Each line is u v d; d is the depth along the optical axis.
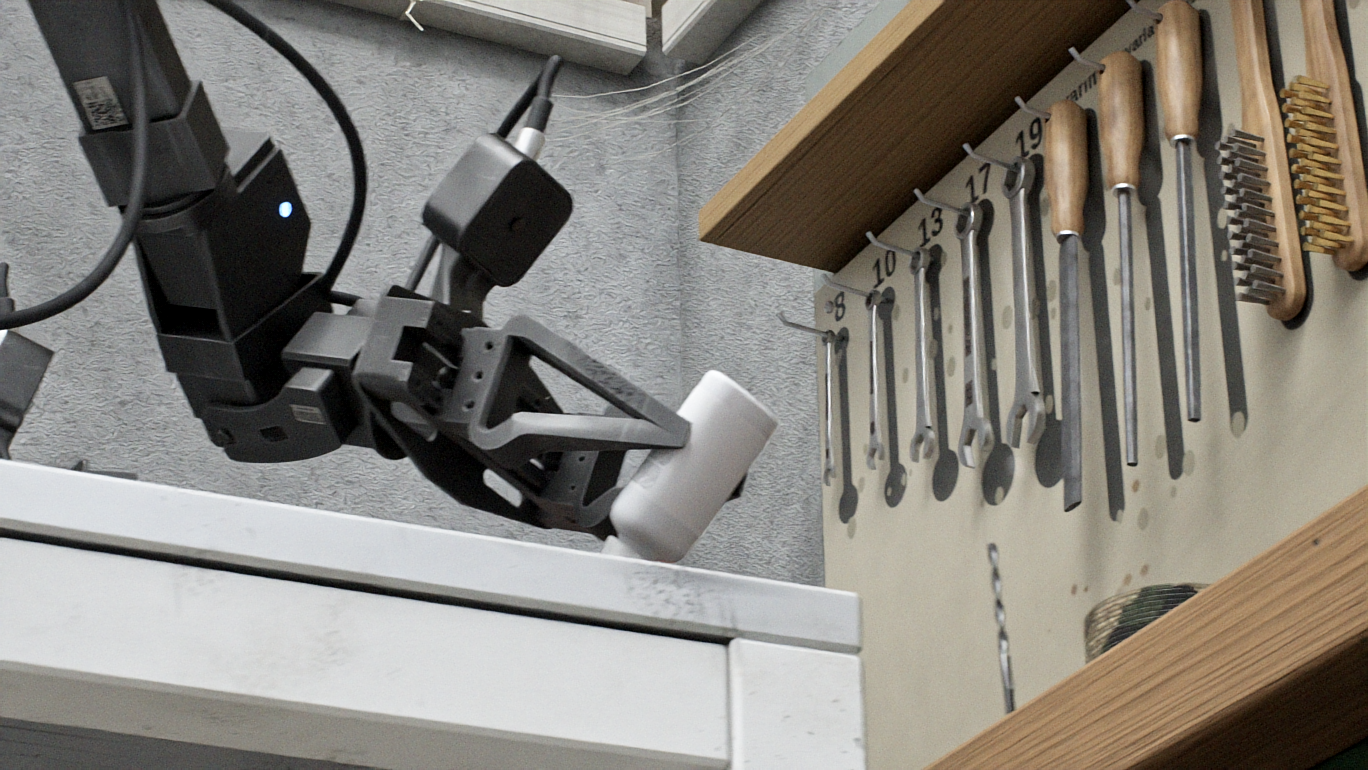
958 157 2.442
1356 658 0.801
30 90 2.731
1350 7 2.002
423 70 2.927
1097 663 0.896
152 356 2.679
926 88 2.356
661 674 0.763
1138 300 2.159
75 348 2.649
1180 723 0.854
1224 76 2.116
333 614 0.737
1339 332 1.949
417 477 2.747
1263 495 1.987
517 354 1.235
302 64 1.219
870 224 2.528
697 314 2.911
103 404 2.640
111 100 1.245
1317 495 1.937
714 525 2.796
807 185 2.474
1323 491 1.932
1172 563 2.062
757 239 2.545
